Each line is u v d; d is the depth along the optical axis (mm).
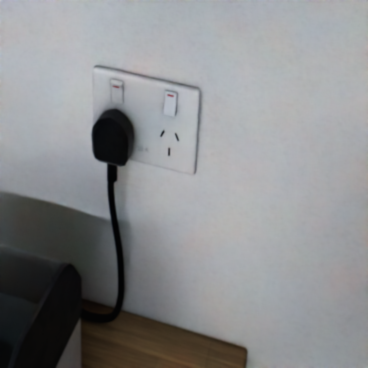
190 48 573
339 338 625
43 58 618
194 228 631
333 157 569
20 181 671
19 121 648
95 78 596
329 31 535
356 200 576
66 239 678
